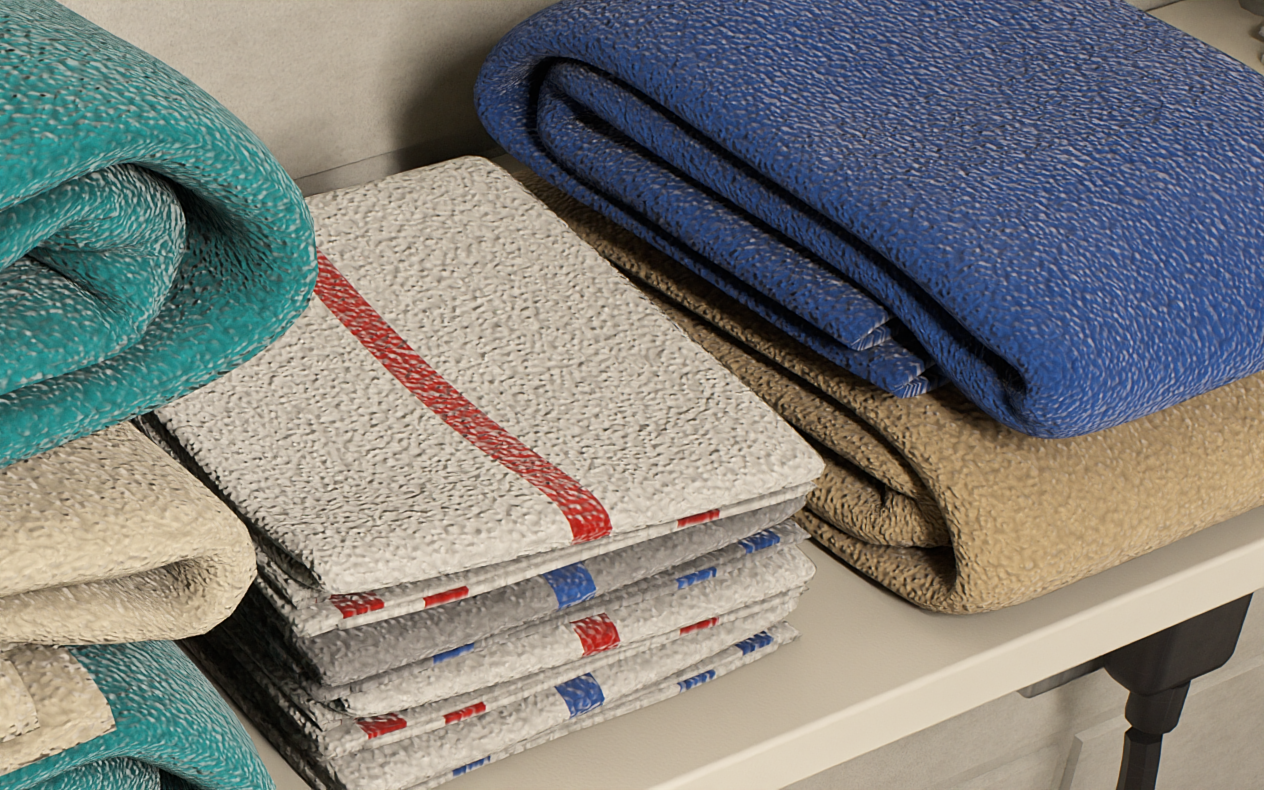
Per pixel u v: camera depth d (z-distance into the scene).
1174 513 0.779
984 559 0.757
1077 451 0.769
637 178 0.814
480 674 0.707
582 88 0.825
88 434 0.592
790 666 0.762
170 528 0.614
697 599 0.733
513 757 0.733
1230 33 1.076
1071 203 0.757
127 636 0.627
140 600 0.629
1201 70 0.811
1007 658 0.772
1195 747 1.432
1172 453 0.779
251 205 0.589
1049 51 0.818
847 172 0.766
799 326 0.781
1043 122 0.786
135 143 0.563
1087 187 0.762
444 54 0.930
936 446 0.763
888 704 0.755
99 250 0.585
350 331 0.762
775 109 0.787
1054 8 0.835
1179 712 1.249
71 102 0.564
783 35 0.812
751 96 0.791
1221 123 0.789
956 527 0.759
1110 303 0.740
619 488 0.703
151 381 0.596
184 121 0.572
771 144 0.779
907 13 0.828
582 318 0.766
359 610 0.680
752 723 0.744
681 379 0.744
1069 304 0.734
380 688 0.697
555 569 0.707
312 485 0.707
